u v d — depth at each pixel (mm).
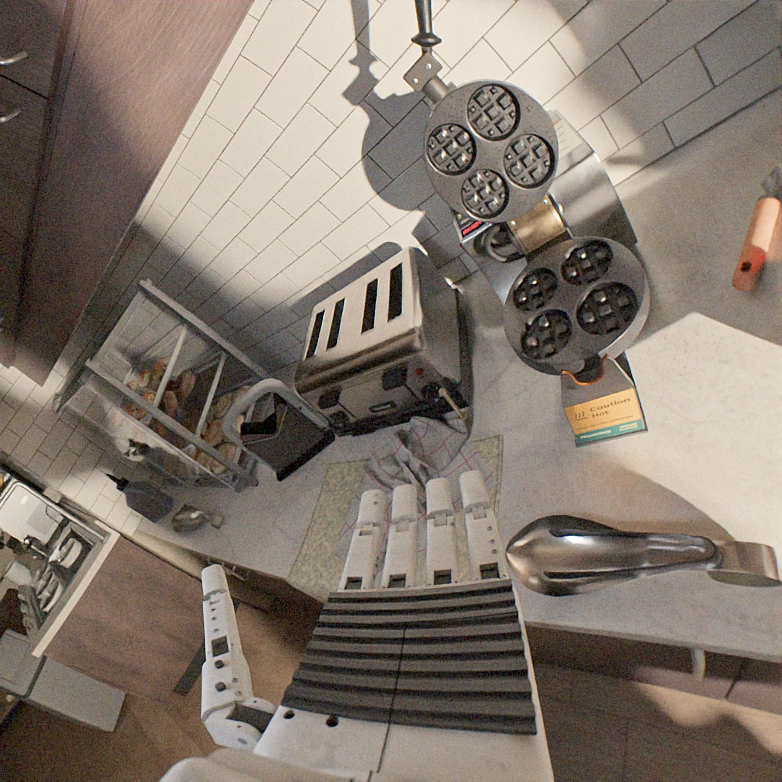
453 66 308
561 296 210
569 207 219
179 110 331
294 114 560
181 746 1029
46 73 350
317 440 732
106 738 1387
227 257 945
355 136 513
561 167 208
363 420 600
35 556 2282
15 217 609
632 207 164
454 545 93
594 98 161
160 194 916
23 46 333
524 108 194
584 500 157
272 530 703
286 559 604
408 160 473
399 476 471
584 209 201
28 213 583
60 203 555
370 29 359
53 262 702
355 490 554
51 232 629
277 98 556
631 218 165
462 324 465
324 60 449
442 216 490
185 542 988
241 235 862
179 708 1243
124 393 881
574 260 203
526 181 240
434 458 418
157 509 1219
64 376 1517
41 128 421
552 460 220
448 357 419
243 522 817
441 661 50
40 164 493
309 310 896
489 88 221
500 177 269
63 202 549
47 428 1425
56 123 427
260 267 900
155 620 1419
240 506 875
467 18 241
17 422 1407
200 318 1215
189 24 253
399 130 448
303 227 733
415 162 466
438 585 78
